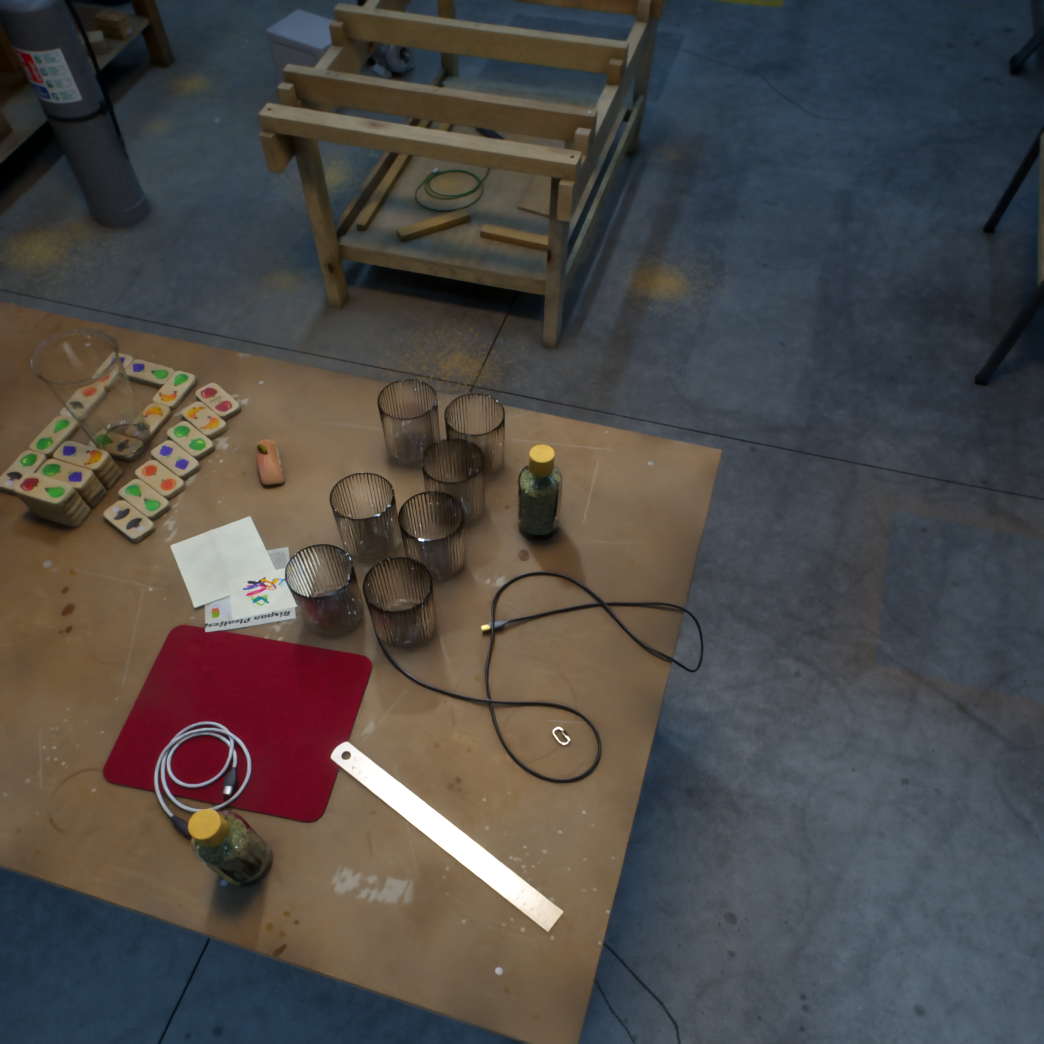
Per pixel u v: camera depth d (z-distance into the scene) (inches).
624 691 36.86
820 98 122.51
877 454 86.45
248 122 122.71
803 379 92.50
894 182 111.34
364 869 32.99
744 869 64.34
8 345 49.80
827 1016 58.79
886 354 94.28
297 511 42.67
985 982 59.74
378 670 37.69
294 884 32.74
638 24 89.58
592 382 92.95
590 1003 59.60
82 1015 59.92
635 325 97.84
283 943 31.58
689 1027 58.63
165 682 37.47
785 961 60.77
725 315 98.43
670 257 104.40
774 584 78.19
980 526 81.23
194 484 43.79
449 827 33.68
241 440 45.38
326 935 31.70
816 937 61.59
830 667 73.44
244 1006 59.99
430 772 35.07
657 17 90.08
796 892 63.34
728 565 79.44
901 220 107.06
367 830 33.82
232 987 60.68
